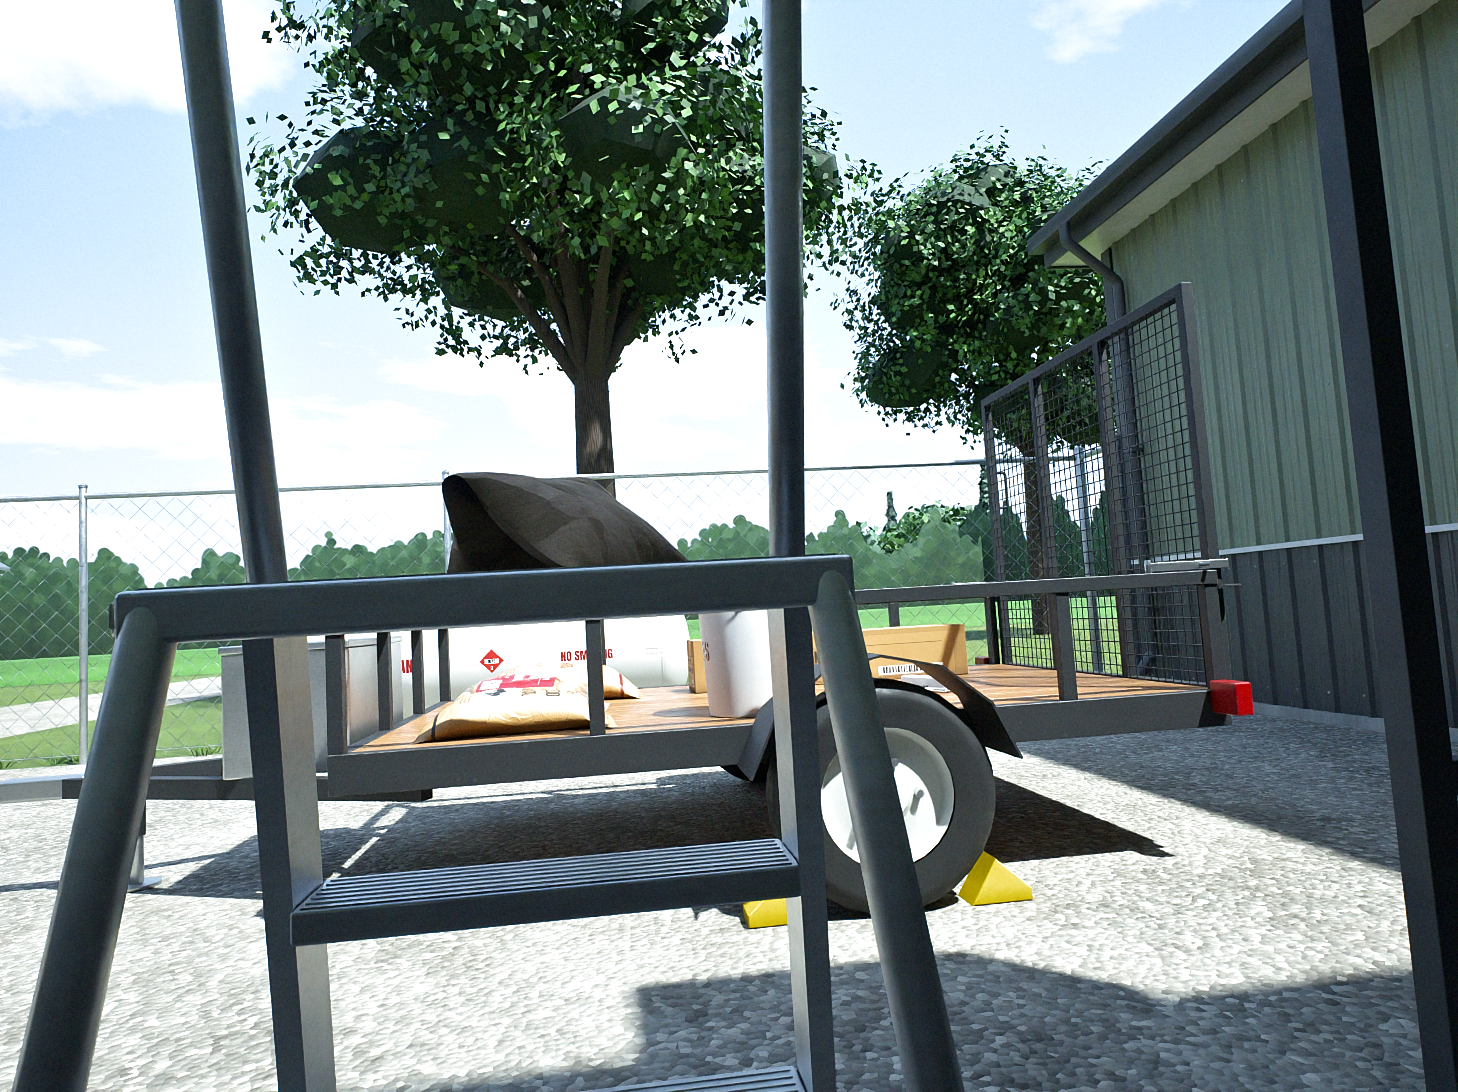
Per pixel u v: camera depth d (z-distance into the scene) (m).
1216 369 5.644
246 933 2.429
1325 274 4.763
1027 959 1.951
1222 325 5.572
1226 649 2.686
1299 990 1.728
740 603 0.407
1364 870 2.410
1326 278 4.760
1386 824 2.841
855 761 0.385
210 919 2.571
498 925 0.603
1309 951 1.906
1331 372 4.737
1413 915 1.075
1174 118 5.230
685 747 2.430
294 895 0.600
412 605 0.390
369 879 0.652
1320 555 4.878
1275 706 5.248
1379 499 1.095
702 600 0.405
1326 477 4.827
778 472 0.595
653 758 2.417
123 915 2.659
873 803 0.378
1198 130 5.214
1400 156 4.296
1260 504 5.322
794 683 0.610
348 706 2.756
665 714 2.850
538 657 5.467
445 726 2.504
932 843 2.307
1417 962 1.073
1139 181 5.796
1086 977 1.842
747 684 2.635
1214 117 5.076
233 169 0.523
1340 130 1.126
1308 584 4.986
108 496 6.324
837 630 0.403
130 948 2.363
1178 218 5.940
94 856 0.342
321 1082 0.662
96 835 0.344
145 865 3.252
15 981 2.173
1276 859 2.549
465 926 0.600
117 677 0.366
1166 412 6.164
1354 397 1.124
